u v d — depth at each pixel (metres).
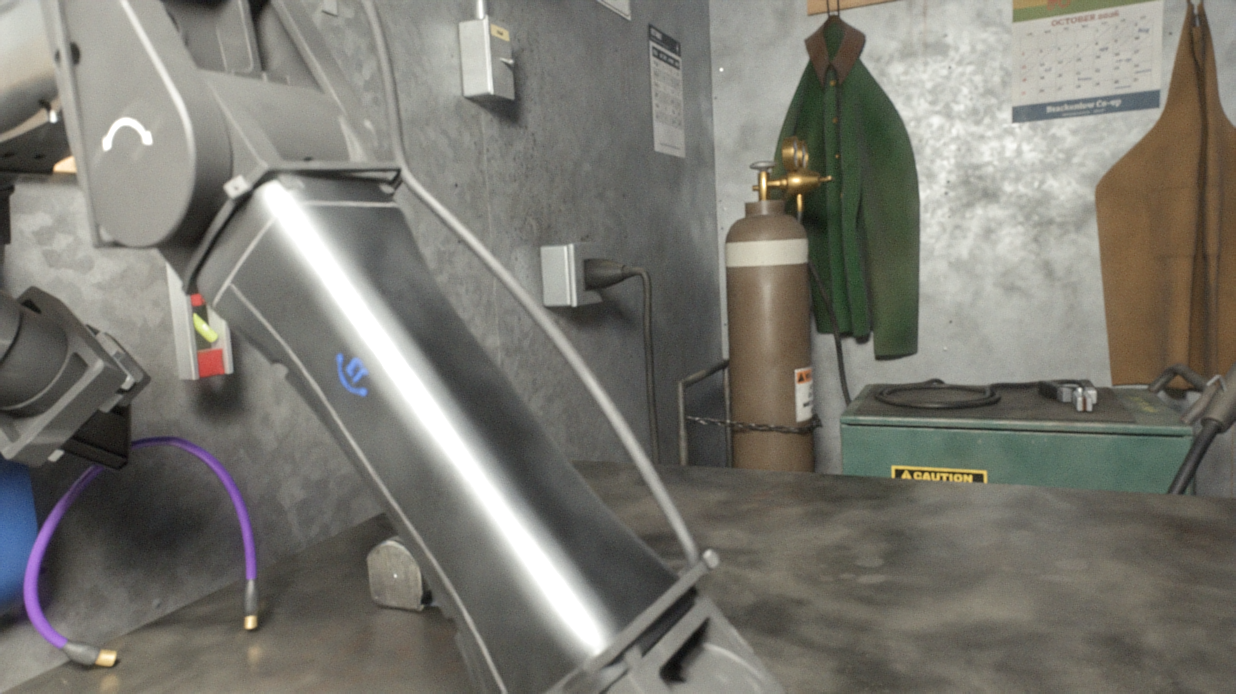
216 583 0.823
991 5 2.046
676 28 2.065
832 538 0.781
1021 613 0.612
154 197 0.278
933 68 2.110
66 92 0.292
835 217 2.132
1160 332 1.940
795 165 1.710
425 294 0.295
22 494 0.606
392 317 0.274
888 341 2.144
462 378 0.277
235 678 0.578
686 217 2.127
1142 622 0.592
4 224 0.460
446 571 0.260
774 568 0.716
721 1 2.295
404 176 0.322
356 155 0.323
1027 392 1.725
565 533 0.259
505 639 0.249
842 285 2.145
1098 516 0.808
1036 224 2.063
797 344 1.759
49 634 0.584
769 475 1.002
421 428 0.260
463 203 1.212
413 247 0.307
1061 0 1.988
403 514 0.266
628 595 0.254
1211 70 1.850
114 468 0.593
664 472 1.040
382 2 1.054
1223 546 0.722
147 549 0.757
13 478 0.600
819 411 2.322
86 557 0.707
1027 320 2.095
